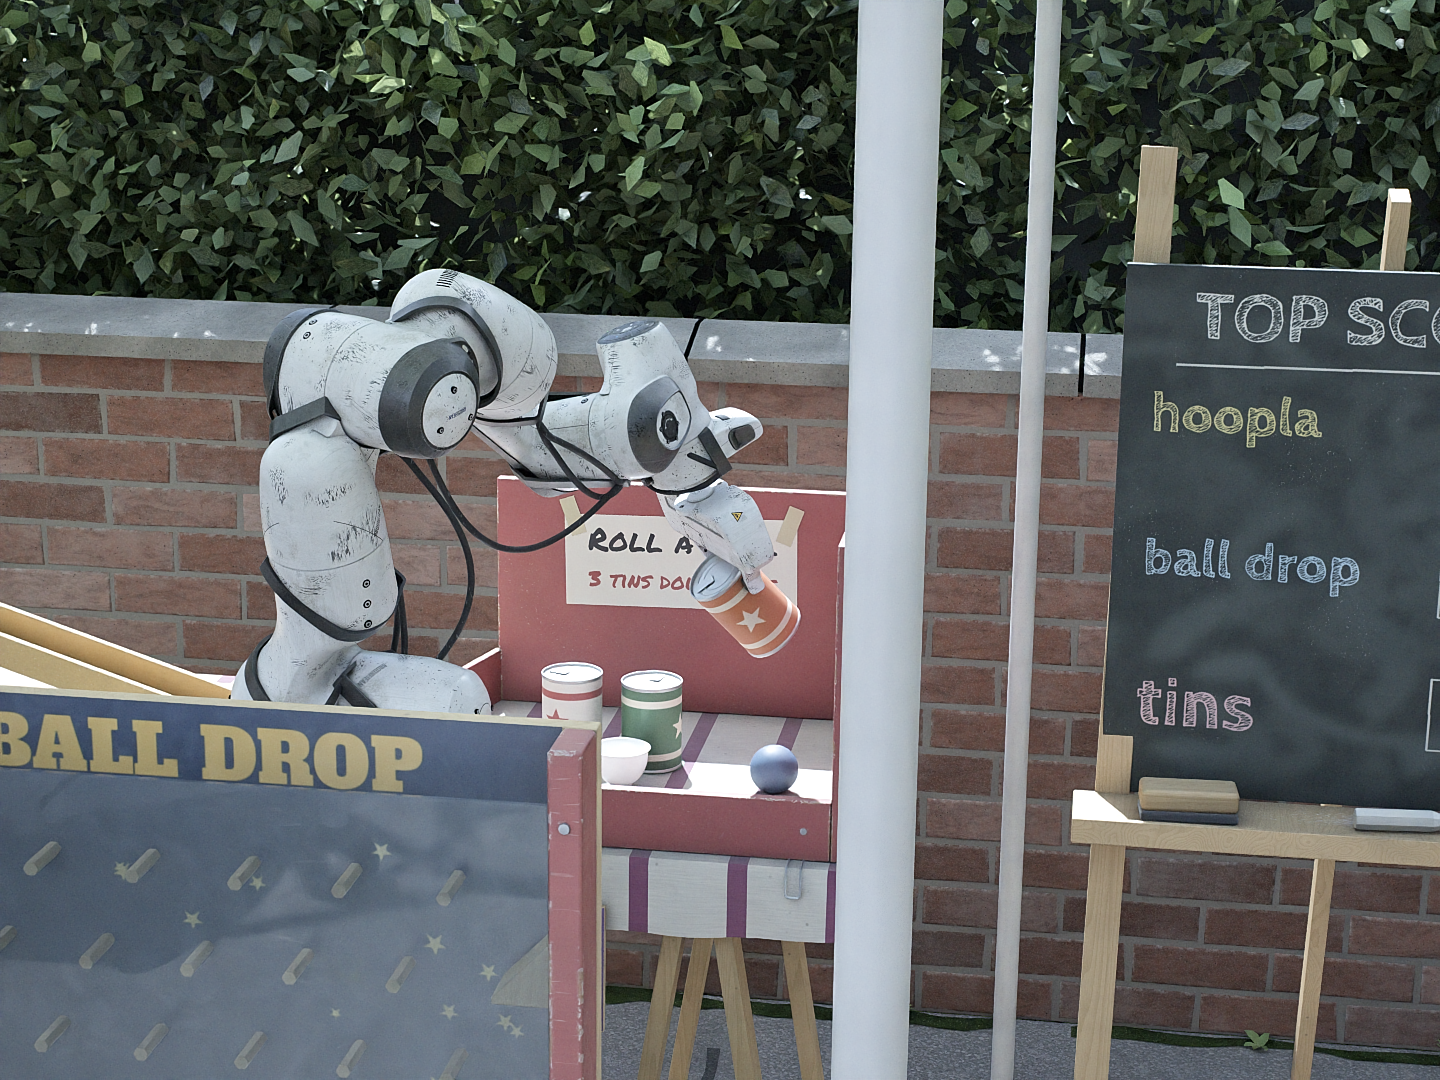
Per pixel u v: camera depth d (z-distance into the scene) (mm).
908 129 936
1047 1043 3977
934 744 3968
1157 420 2807
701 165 4421
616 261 4296
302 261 4335
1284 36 4151
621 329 2618
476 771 1272
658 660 3223
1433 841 2742
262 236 4269
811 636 3183
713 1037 3983
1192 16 4075
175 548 4088
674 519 2777
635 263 4292
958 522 3876
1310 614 2835
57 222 4345
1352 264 4121
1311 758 2876
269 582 2254
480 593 4026
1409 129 4015
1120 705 2896
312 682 2310
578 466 2561
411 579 4035
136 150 4325
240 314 4029
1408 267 4088
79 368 4034
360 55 4096
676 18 4185
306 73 4152
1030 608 3382
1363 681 2845
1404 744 2855
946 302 4121
